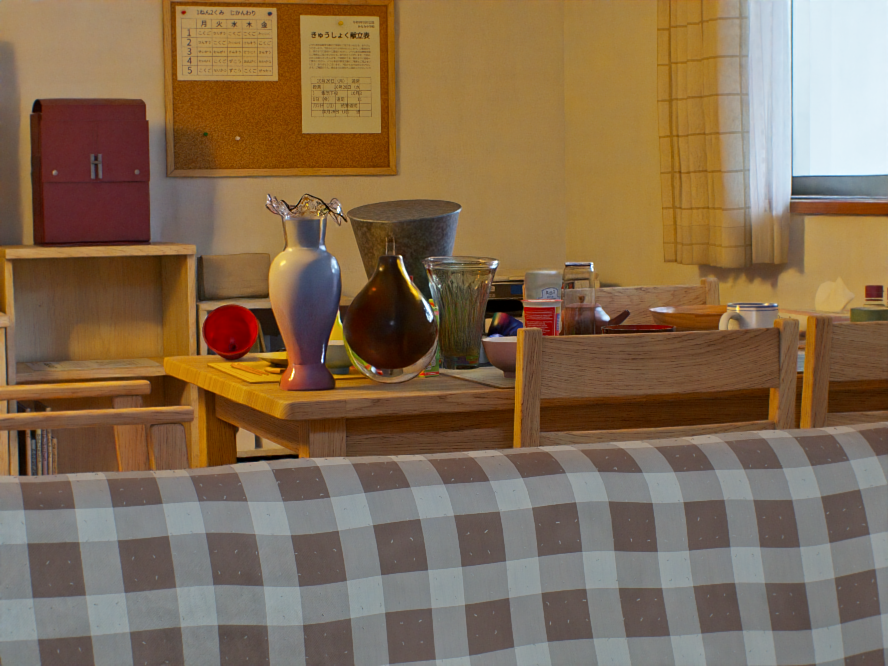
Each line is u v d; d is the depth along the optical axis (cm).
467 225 548.9
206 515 150.5
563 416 309.9
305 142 530.4
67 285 510.6
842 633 166.0
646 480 163.1
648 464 164.7
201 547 148.9
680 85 458.8
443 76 543.6
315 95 530.3
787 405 295.3
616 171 525.9
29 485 150.3
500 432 306.5
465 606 154.5
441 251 345.3
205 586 148.1
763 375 292.8
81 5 509.4
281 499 153.5
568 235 557.0
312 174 531.1
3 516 146.1
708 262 458.6
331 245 536.1
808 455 170.0
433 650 152.9
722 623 161.5
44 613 143.9
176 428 302.3
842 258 422.1
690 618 160.4
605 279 535.0
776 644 163.4
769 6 435.9
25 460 483.3
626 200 520.8
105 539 147.3
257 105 525.3
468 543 155.7
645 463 164.8
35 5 505.5
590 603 157.9
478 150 548.5
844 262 421.4
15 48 504.6
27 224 508.6
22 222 508.1
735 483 165.5
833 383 317.5
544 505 159.0
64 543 146.3
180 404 502.5
